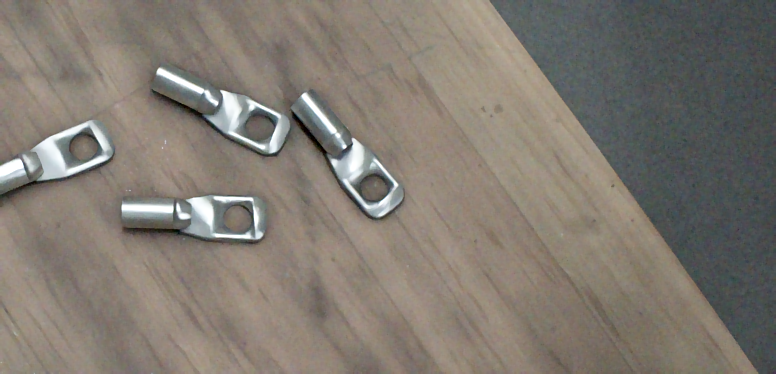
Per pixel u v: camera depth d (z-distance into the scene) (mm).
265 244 516
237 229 517
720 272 1430
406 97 527
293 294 512
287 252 515
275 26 534
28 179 516
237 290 512
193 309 511
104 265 515
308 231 517
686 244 1437
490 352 506
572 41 1486
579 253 514
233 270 514
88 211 519
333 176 521
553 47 1485
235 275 514
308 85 529
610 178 520
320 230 517
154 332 510
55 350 509
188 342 509
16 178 515
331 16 534
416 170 521
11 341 509
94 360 508
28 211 520
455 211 518
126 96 529
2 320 511
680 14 1491
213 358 507
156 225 512
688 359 505
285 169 522
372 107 527
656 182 1452
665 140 1461
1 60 532
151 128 526
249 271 514
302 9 535
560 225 516
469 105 526
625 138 1462
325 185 520
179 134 525
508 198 519
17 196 521
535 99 527
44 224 519
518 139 523
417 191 519
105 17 535
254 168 522
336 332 509
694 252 1435
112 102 528
